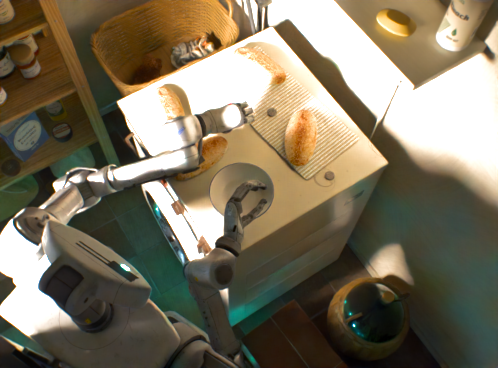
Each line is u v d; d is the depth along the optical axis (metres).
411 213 1.749
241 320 2.181
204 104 1.618
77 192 1.398
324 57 1.742
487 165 1.315
